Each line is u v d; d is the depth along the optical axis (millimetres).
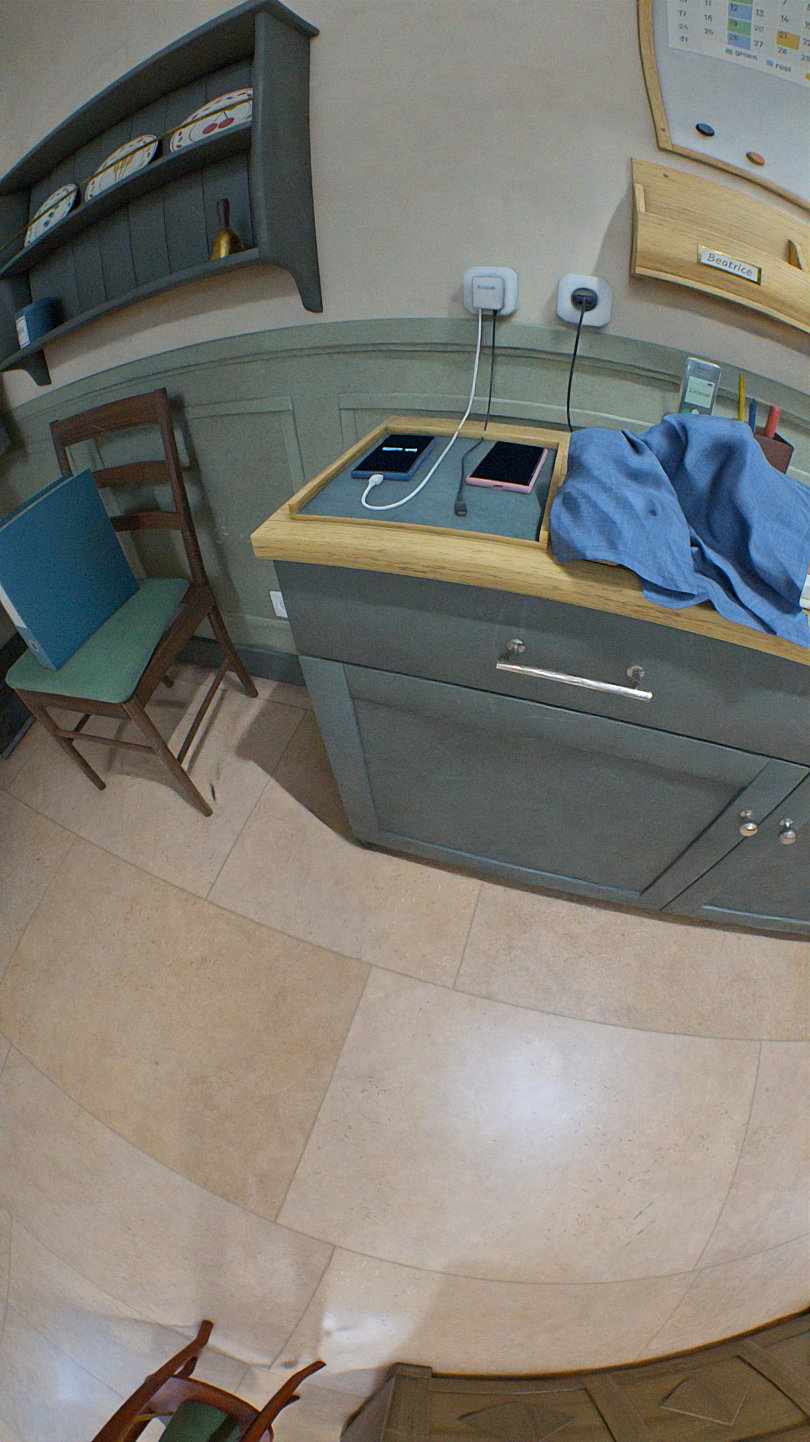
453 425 675
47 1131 602
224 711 1377
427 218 456
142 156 274
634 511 352
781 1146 550
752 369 483
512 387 653
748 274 323
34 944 907
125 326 667
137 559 1216
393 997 879
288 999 875
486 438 601
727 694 436
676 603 368
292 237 460
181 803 1178
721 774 525
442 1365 264
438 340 611
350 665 590
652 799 617
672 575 364
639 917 954
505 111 241
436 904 1004
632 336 525
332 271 556
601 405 629
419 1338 351
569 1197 592
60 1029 781
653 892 817
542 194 380
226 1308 366
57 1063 725
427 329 600
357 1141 693
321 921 985
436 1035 828
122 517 956
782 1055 699
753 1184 507
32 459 1002
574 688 503
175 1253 464
